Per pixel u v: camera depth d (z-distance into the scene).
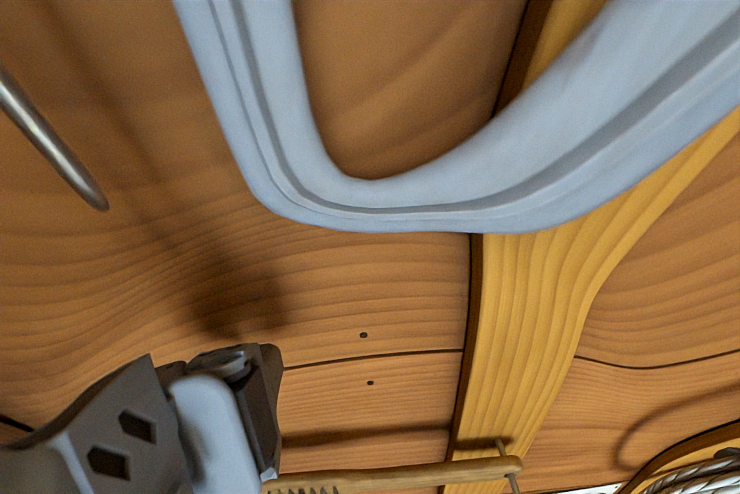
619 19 0.050
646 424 0.245
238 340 0.180
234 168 0.082
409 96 0.073
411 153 0.080
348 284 0.149
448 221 0.068
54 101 0.079
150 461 0.071
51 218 0.095
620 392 0.206
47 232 0.098
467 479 0.252
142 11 0.070
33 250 0.103
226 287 0.141
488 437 0.255
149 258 0.106
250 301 0.154
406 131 0.076
